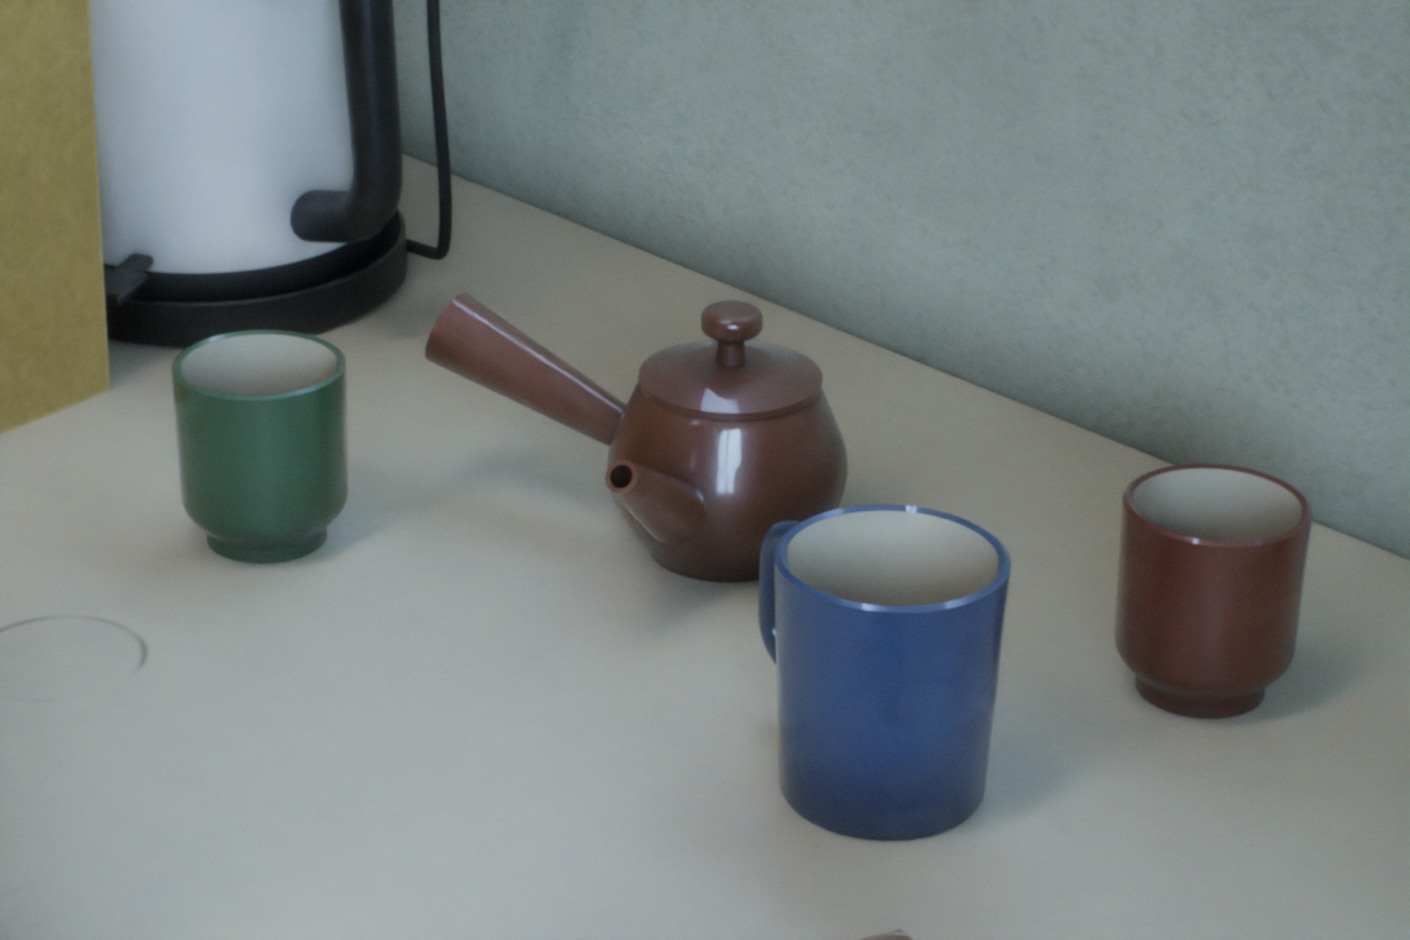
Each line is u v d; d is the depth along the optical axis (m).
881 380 1.458
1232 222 1.329
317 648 1.225
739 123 1.527
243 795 1.129
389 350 1.480
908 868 1.093
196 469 1.269
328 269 1.500
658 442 1.254
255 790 1.132
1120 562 1.184
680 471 1.249
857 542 1.137
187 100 1.445
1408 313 1.277
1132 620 1.180
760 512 1.249
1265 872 1.094
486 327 1.311
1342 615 1.262
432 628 1.241
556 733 1.171
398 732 1.170
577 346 1.488
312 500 1.274
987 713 1.107
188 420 1.263
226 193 1.461
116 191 1.466
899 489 1.357
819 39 1.472
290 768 1.146
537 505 1.338
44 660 1.213
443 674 1.209
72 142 1.380
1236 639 1.163
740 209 1.544
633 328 1.508
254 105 1.453
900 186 1.461
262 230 1.472
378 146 1.421
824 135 1.487
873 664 1.076
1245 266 1.330
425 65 1.688
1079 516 1.337
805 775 1.111
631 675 1.210
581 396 1.302
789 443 1.251
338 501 1.288
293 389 1.313
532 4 1.611
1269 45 1.289
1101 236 1.383
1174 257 1.356
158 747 1.157
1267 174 1.308
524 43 1.625
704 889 1.080
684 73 1.545
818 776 1.106
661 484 1.217
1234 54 1.303
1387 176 1.266
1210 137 1.324
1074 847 1.107
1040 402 1.437
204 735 1.165
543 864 1.092
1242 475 1.202
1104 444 1.401
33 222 1.375
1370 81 1.259
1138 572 1.170
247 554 1.286
